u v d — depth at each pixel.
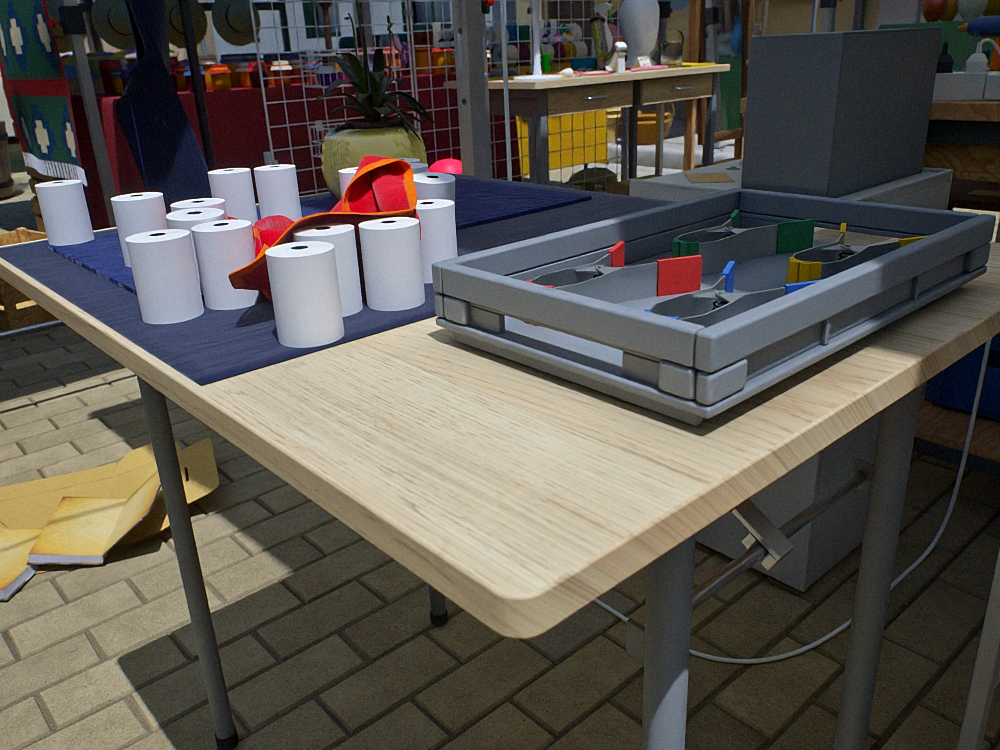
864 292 0.438
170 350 0.513
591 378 0.415
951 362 0.482
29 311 2.912
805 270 0.494
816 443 0.387
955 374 1.587
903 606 1.329
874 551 0.642
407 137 0.912
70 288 0.666
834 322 0.435
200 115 2.307
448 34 4.674
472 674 1.223
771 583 1.400
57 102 3.038
